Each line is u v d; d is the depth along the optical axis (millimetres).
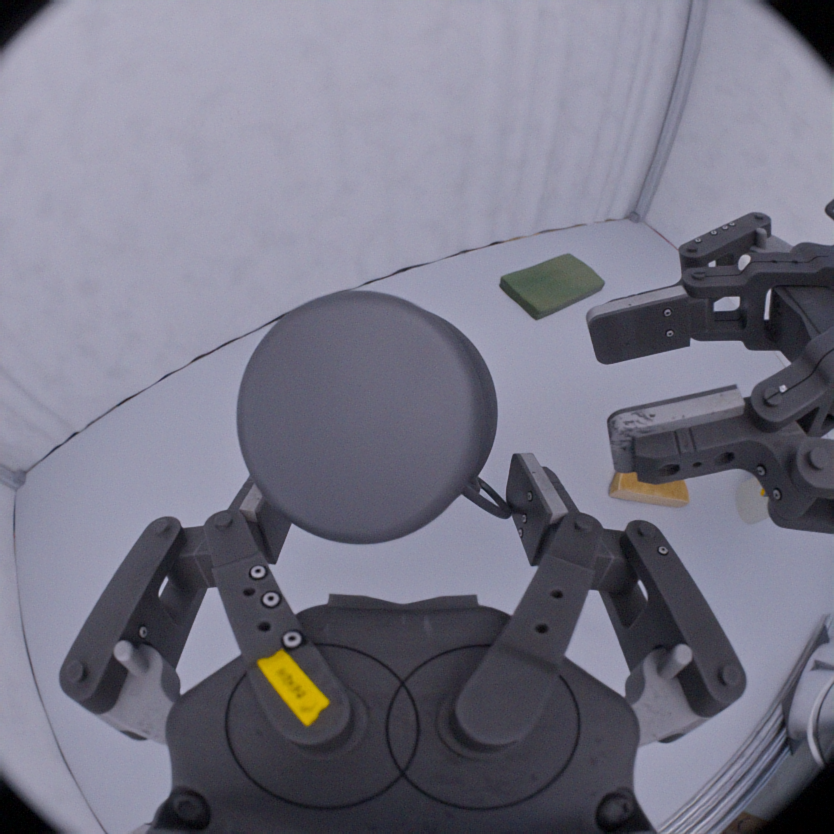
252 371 67
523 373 519
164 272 404
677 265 682
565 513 88
